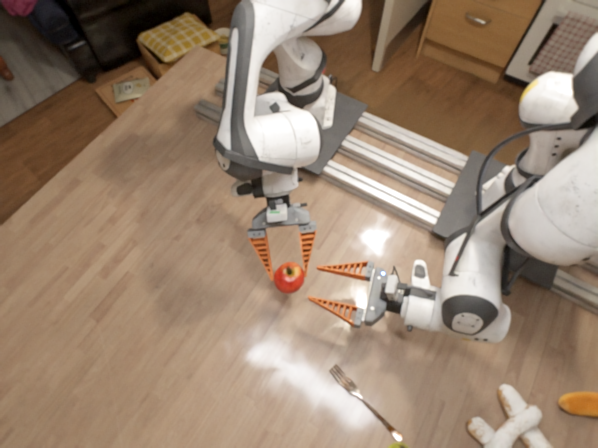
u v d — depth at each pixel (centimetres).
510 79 233.3
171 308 93.7
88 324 92.0
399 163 108.2
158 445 80.5
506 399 81.6
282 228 103.5
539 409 80.1
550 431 81.4
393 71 241.3
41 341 90.2
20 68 243.7
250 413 83.2
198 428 81.9
